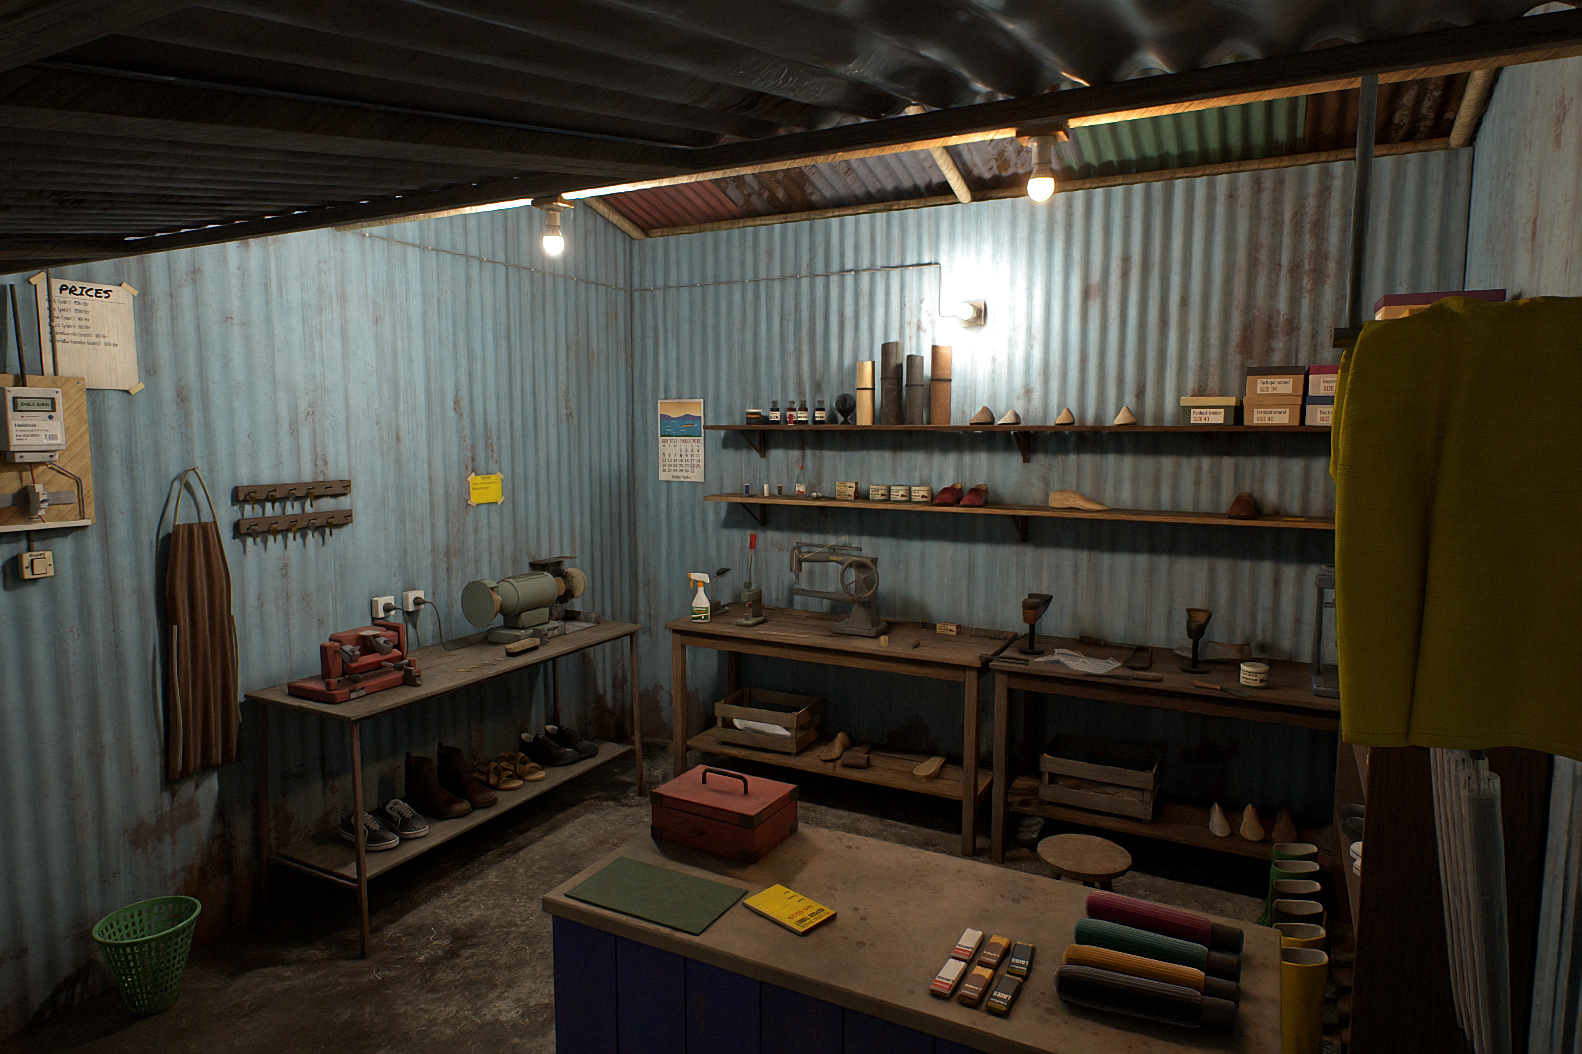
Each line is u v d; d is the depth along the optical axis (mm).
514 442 4164
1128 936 1409
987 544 4079
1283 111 3291
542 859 3620
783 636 3946
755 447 4467
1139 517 3516
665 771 4542
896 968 1397
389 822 3340
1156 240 3653
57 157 795
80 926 2709
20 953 2578
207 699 2958
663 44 614
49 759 2618
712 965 1466
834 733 4525
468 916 3199
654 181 2666
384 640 3129
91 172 885
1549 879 1946
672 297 4720
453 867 3553
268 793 3209
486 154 820
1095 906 1521
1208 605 3685
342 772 3457
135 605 2802
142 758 2840
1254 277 3512
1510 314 979
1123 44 765
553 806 4123
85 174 935
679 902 1581
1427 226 3250
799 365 4422
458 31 552
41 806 2605
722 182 4312
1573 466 951
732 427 4308
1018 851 3697
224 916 3085
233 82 603
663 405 4797
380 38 526
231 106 604
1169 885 3426
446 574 3845
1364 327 1030
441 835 3291
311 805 3358
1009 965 1387
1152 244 3665
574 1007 1613
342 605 3427
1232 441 3592
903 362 4180
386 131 708
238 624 3085
